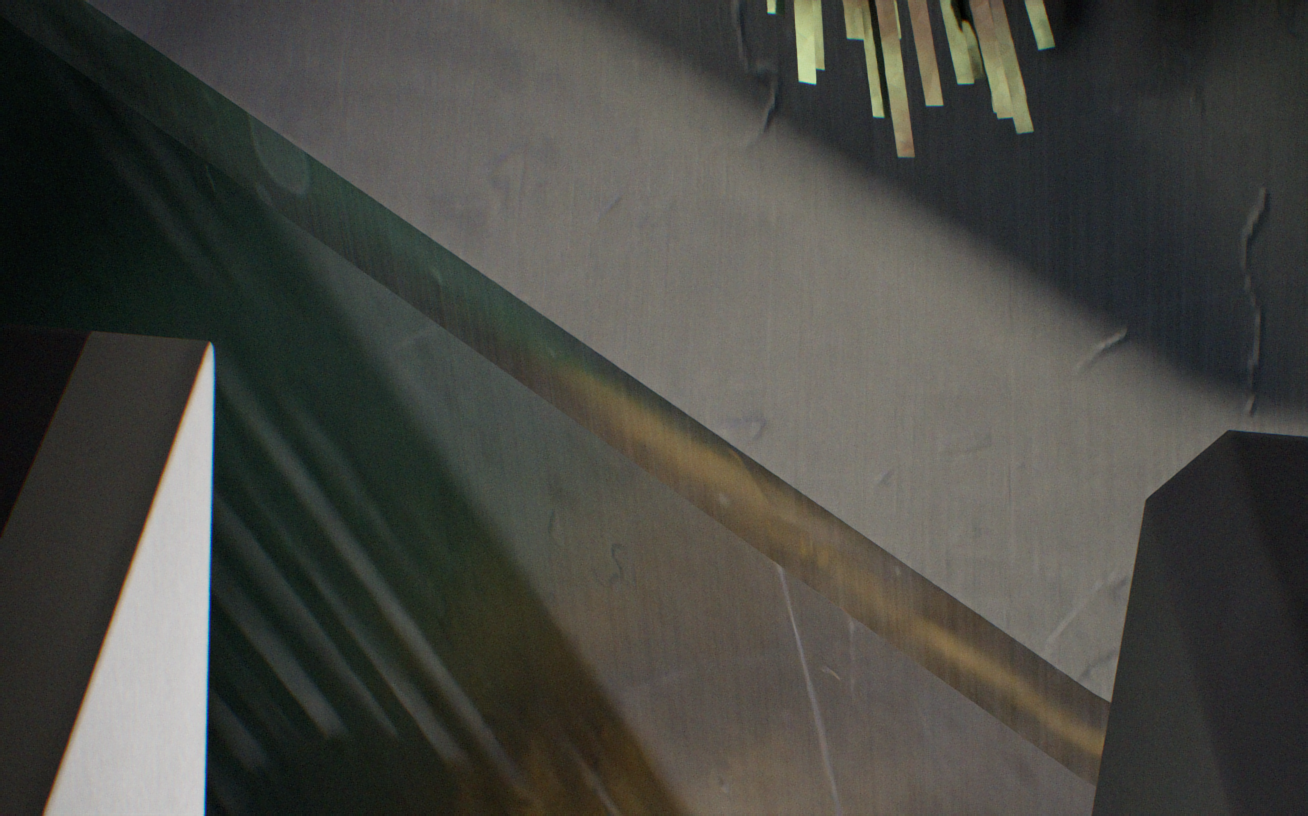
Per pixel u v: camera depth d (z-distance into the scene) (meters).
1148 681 0.095
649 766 0.364
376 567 0.390
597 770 0.374
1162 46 0.247
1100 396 0.267
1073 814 0.307
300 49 0.312
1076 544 0.262
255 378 0.389
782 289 0.282
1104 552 0.261
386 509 0.381
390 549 0.385
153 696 0.090
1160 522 0.096
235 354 0.389
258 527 0.409
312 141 0.306
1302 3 0.234
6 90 0.400
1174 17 0.244
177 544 0.092
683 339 0.283
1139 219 0.258
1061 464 0.266
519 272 0.292
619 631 0.354
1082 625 0.259
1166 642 0.093
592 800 0.379
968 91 0.266
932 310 0.276
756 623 0.332
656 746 0.361
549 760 0.382
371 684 0.407
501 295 0.293
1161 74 0.248
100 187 0.394
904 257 0.278
